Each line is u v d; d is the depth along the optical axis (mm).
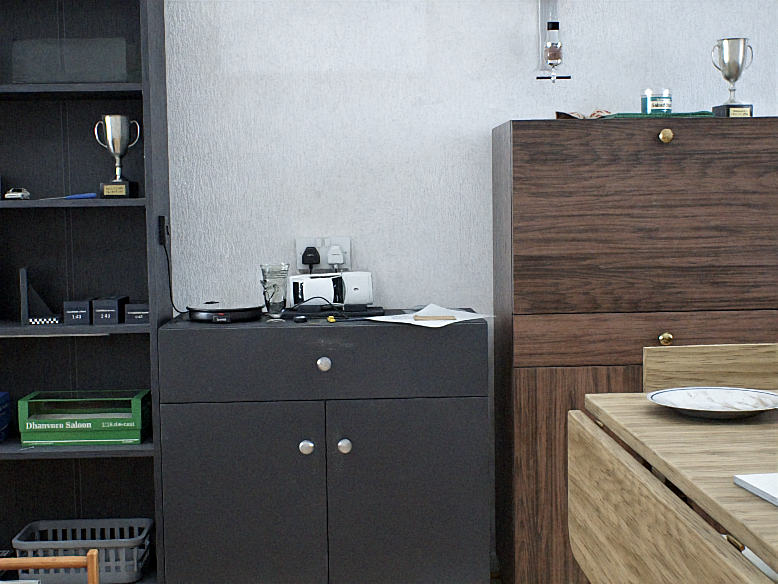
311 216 3227
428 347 2861
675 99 3240
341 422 2866
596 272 2867
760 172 2864
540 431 2890
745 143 2857
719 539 1152
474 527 2898
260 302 3239
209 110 3195
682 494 1414
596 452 1648
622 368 2886
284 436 2864
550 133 2838
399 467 2880
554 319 2871
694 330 2886
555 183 2847
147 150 2921
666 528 1289
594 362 2883
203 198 3212
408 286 3251
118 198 3035
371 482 2880
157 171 3006
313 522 2882
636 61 3229
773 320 2892
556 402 2886
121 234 3194
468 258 3251
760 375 2069
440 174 3231
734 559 1088
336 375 2857
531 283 2863
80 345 3212
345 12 3190
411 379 2865
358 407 2865
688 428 1570
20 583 2229
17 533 3243
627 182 2853
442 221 3241
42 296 3198
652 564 1352
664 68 3233
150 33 2936
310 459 2870
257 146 3207
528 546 2910
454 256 3249
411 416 2872
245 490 2870
